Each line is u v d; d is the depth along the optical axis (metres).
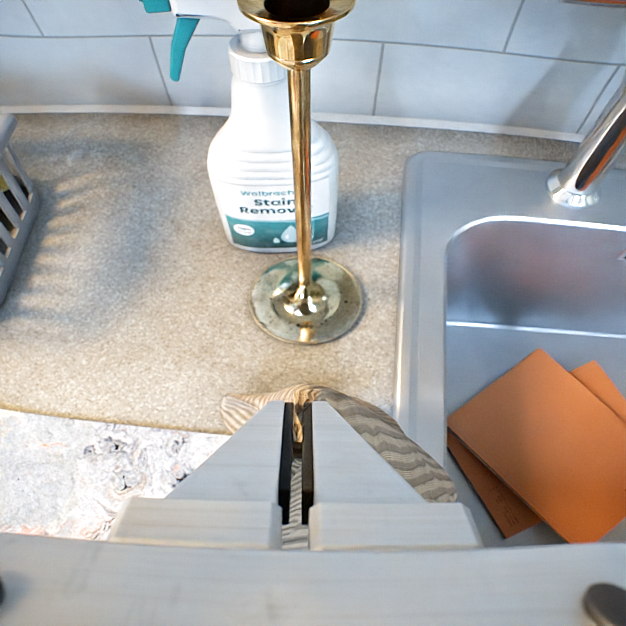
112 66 0.474
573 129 0.495
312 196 0.369
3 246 0.450
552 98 0.460
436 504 0.078
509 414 0.570
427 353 0.401
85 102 0.524
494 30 0.399
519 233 0.477
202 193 0.478
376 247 0.448
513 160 0.486
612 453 0.540
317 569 0.056
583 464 0.539
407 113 0.503
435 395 0.386
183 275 0.438
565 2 0.292
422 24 0.403
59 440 0.372
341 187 0.478
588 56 0.410
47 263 0.446
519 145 0.500
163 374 0.399
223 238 0.455
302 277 0.375
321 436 0.102
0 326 0.419
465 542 0.070
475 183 0.475
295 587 0.054
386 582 0.055
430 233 0.451
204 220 0.464
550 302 0.596
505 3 0.374
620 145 0.387
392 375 0.396
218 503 0.077
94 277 0.439
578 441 0.550
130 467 0.363
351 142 0.503
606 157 0.402
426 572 0.056
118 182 0.485
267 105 0.295
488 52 0.421
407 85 0.469
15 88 0.507
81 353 0.407
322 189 0.365
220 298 0.428
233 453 0.095
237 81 0.286
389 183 0.480
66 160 0.500
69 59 0.467
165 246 0.452
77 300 0.429
